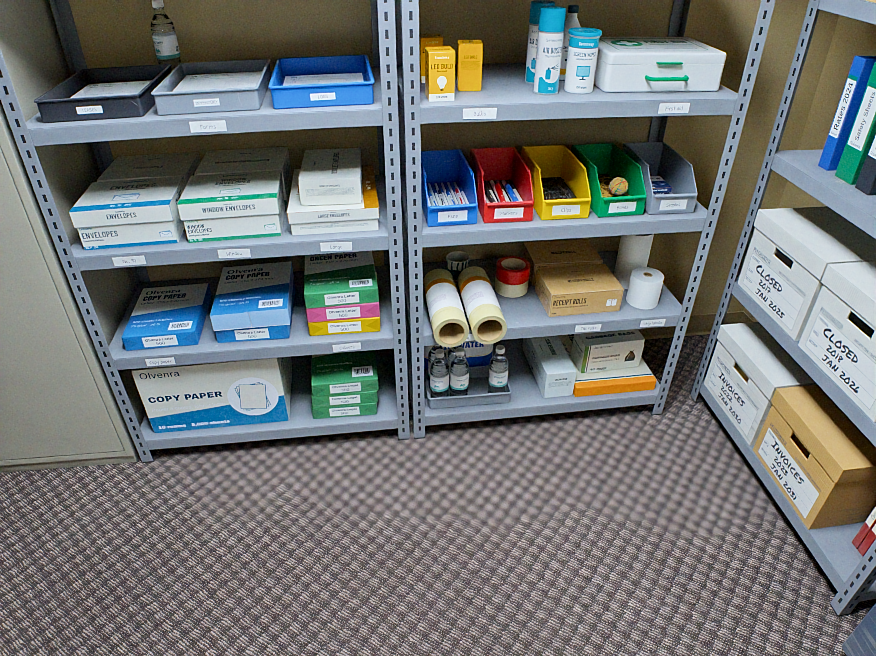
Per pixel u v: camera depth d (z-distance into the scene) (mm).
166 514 1880
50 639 1546
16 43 1447
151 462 2054
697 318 2601
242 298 1866
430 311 1874
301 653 1532
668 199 1768
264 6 1716
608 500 1926
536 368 2223
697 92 1617
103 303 1878
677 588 1674
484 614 1620
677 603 1637
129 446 2000
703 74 1595
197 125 1441
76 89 1601
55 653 1516
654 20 1872
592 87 1596
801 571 1707
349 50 1816
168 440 2009
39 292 1635
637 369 2229
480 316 1803
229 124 1452
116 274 1995
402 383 1991
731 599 1643
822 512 1661
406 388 2005
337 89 1470
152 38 1658
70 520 1856
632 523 1854
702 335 2641
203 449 2105
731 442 2124
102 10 1662
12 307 1650
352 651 1538
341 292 1809
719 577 1699
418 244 1704
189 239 1646
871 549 1462
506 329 1830
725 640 1549
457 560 1755
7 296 1629
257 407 2024
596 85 1649
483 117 1521
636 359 2219
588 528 1841
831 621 1581
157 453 2088
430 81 1494
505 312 1992
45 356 1756
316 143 1967
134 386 2078
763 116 2104
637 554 1765
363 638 1566
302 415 2100
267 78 1644
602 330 1973
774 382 1834
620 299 1971
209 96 1439
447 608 1634
